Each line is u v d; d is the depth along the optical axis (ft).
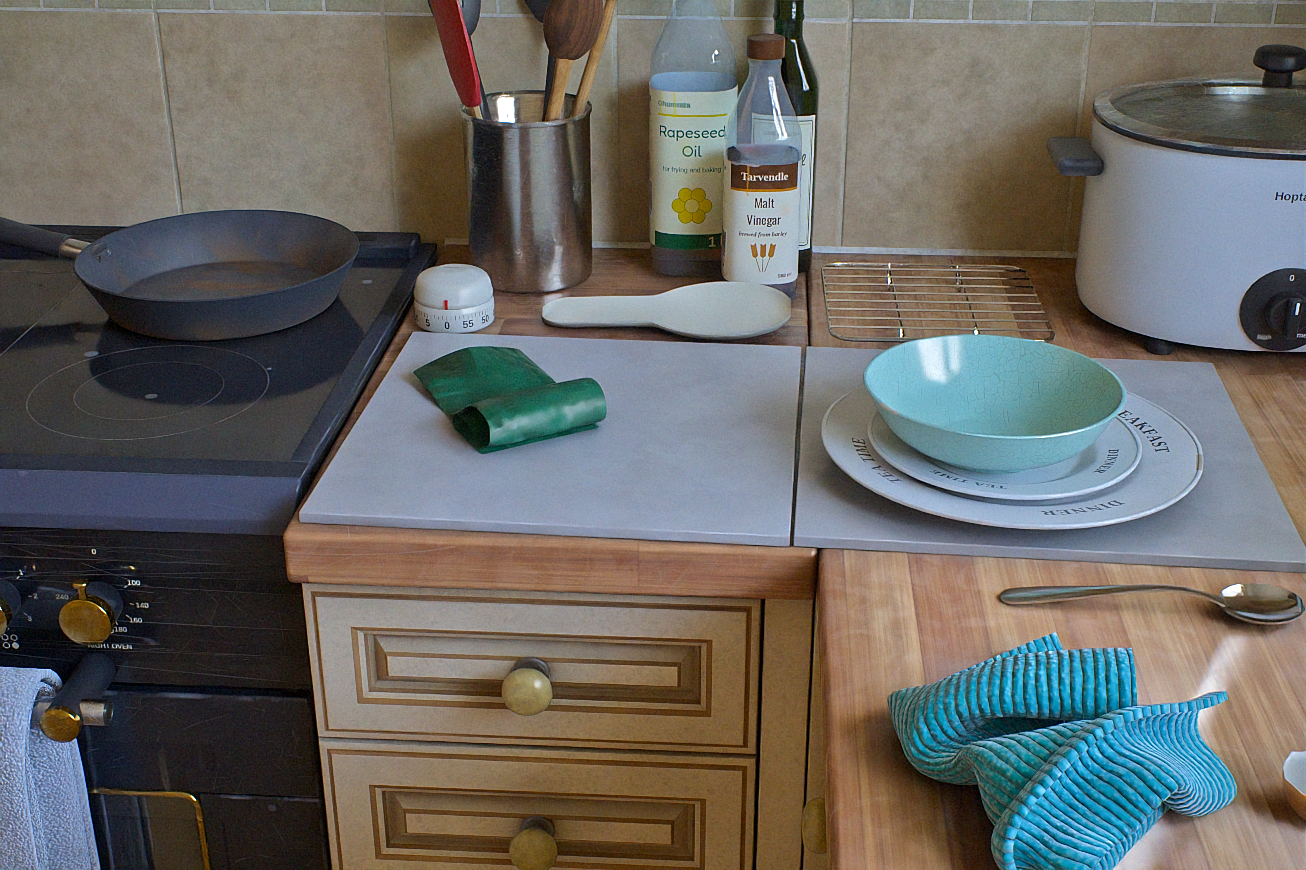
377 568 3.641
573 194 4.897
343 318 4.743
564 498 3.708
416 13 5.096
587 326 4.684
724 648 3.766
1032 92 5.070
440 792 4.012
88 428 4.070
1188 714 2.723
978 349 4.024
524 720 3.889
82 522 3.810
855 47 5.048
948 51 5.034
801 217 5.048
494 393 4.196
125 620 3.934
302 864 4.193
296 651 3.939
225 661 3.965
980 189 5.212
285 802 4.111
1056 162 4.564
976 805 2.764
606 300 4.787
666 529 3.577
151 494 3.811
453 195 5.337
